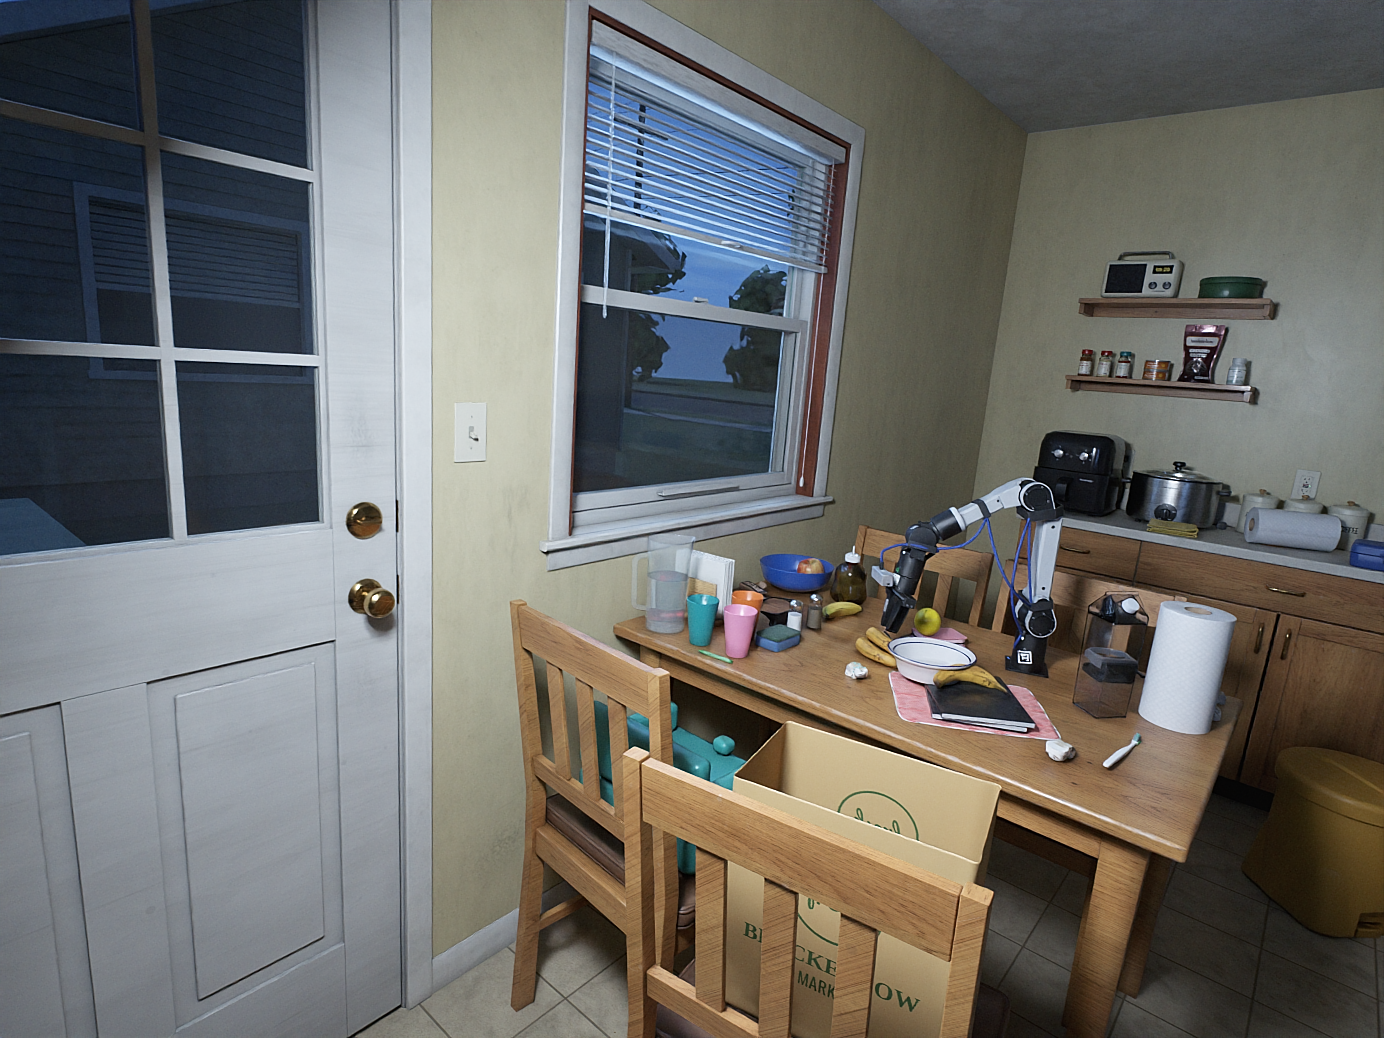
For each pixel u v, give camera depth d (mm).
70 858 1109
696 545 2068
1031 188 3273
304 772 1349
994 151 3034
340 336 1248
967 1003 730
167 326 1075
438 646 1505
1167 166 2949
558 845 1510
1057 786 1239
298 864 1374
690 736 1708
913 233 2657
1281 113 2712
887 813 1172
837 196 2296
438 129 1304
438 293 1362
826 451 2473
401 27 1213
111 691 1100
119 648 1097
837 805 1211
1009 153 3149
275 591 1248
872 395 2658
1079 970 1266
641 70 1646
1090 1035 1268
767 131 2007
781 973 869
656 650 1758
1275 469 2840
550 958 1776
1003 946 1918
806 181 2193
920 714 1461
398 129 1247
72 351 1002
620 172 1665
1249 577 2533
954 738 1380
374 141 1229
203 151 1068
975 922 702
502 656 1633
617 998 1679
